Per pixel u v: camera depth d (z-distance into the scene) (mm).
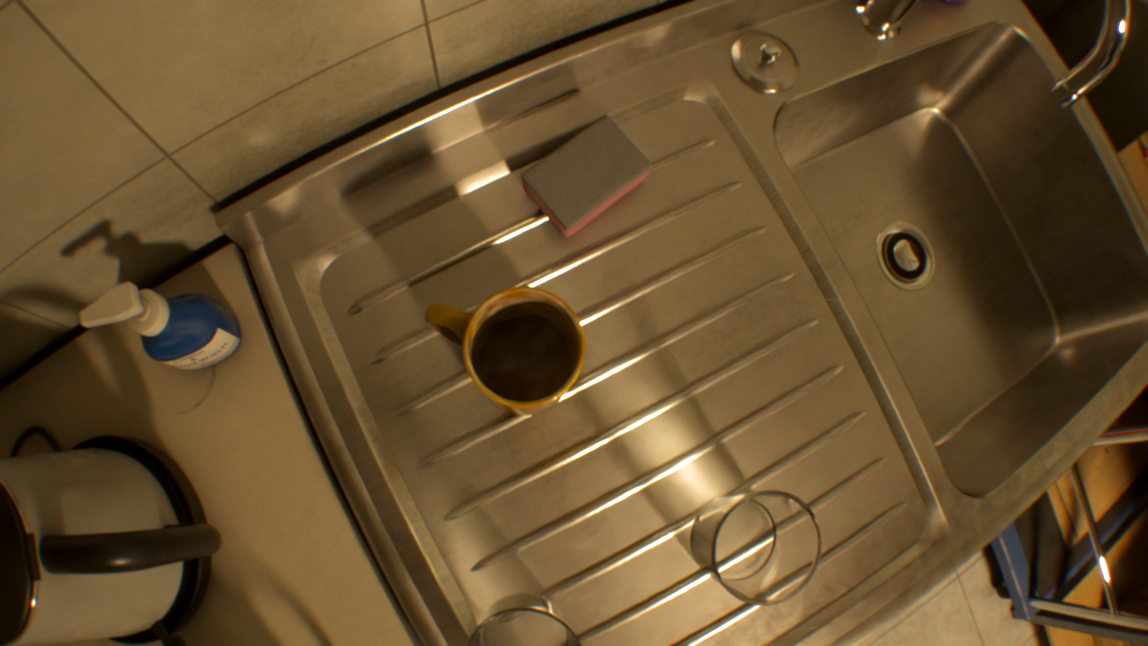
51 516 338
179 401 536
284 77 420
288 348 546
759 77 610
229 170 481
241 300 555
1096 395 582
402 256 574
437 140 566
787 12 633
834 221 823
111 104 340
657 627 527
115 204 429
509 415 554
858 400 571
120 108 348
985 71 753
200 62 359
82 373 534
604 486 547
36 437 519
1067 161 694
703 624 529
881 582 536
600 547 538
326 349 549
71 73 296
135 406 532
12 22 236
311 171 514
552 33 538
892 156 847
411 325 563
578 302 574
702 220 593
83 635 369
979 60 742
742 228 594
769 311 581
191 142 423
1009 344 808
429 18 443
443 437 548
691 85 612
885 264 815
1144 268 632
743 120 608
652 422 559
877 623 527
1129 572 1240
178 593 475
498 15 479
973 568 1376
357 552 523
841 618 528
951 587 1366
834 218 824
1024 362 804
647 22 554
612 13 549
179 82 363
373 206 574
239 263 562
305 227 568
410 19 434
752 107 611
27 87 280
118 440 505
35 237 395
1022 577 1213
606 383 563
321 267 567
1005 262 830
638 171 564
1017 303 820
